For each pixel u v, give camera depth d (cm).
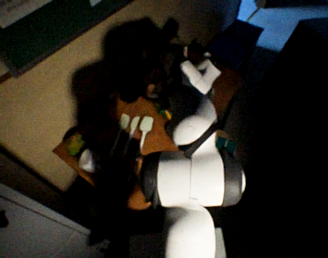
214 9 185.7
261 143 200.1
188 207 42.4
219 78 139.4
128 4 102.3
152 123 121.5
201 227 39.8
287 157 192.7
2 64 73.4
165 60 129.6
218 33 221.2
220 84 136.7
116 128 119.8
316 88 165.5
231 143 147.8
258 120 213.4
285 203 171.8
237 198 43.4
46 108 97.1
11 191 44.0
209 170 43.4
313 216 166.6
